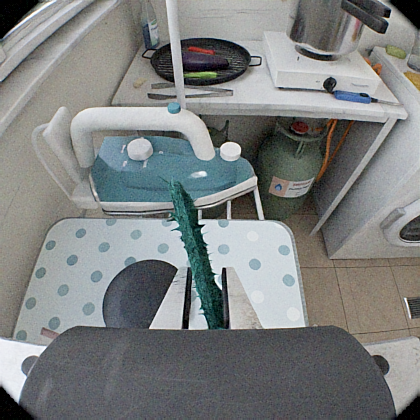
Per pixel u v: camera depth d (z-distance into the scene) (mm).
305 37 595
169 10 436
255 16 796
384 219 864
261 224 332
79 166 327
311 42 595
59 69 426
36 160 386
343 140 1071
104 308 263
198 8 777
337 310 1088
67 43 378
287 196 1109
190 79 651
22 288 352
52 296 275
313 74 616
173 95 623
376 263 1214
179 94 588
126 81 695
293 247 315
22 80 309
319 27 556
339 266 1208
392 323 1044
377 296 1118
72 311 267
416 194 733
